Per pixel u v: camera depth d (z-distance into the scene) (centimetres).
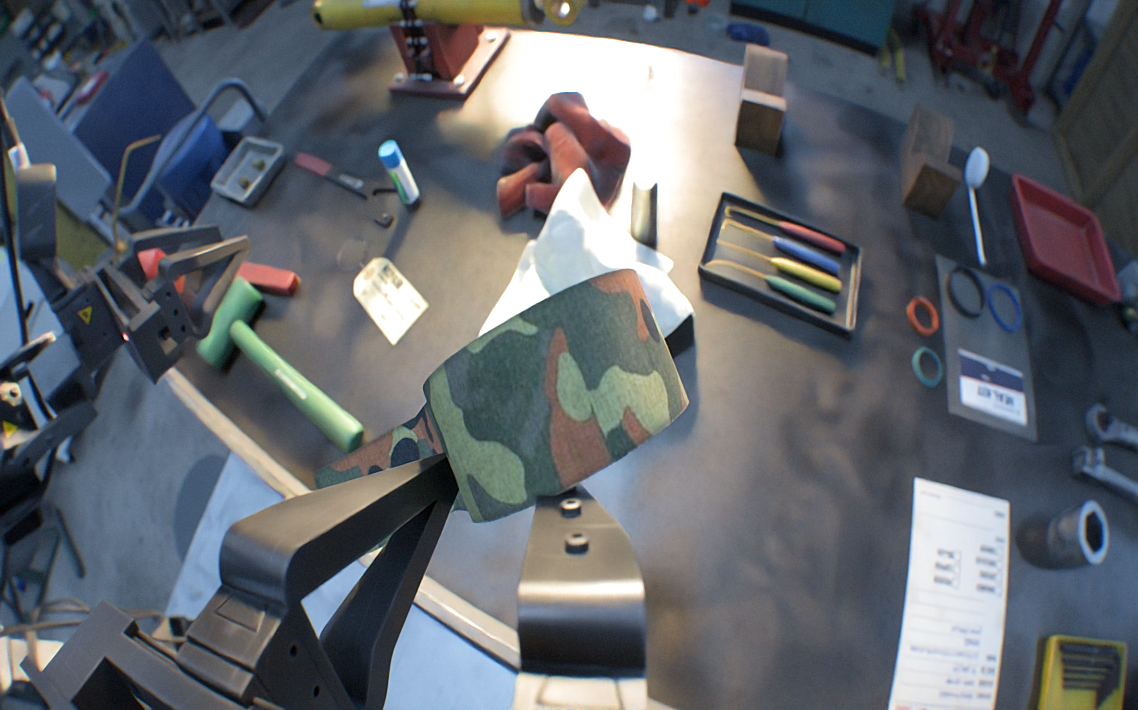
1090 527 24.4
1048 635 24.6
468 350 10.6
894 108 164.2
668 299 42.2
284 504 8.8
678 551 38.1
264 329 57.6
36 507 18.0
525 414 10.2
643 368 10.9
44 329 145.9
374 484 10.6
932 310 41.0
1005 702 23.9
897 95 167.4
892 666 29.4
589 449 10.0
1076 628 23.3
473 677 51.6
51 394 17.7
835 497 36.8
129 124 120.3
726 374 43.7
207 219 72.8
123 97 114.3
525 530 41.3
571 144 52.1
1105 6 94.1
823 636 32.3
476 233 56.6
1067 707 20.4
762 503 38.2
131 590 134.9
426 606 33.3
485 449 10.7
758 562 36.2
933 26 162.5
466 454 11.2
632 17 216.6
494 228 56.4
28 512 16.1
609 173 56.5
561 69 68.0
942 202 43.2
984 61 149.0
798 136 54.7
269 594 6.8
